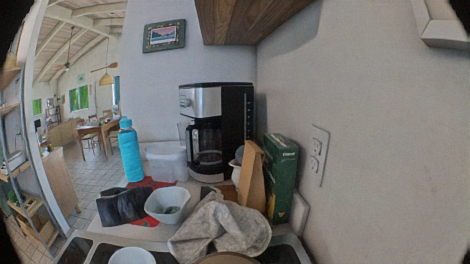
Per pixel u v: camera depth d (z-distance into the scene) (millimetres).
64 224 994
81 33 2917
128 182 647
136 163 641
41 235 592
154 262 245
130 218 437
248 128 704
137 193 490
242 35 616
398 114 151
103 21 3029
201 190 609
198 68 797
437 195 87
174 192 514
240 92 639
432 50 75
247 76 844
